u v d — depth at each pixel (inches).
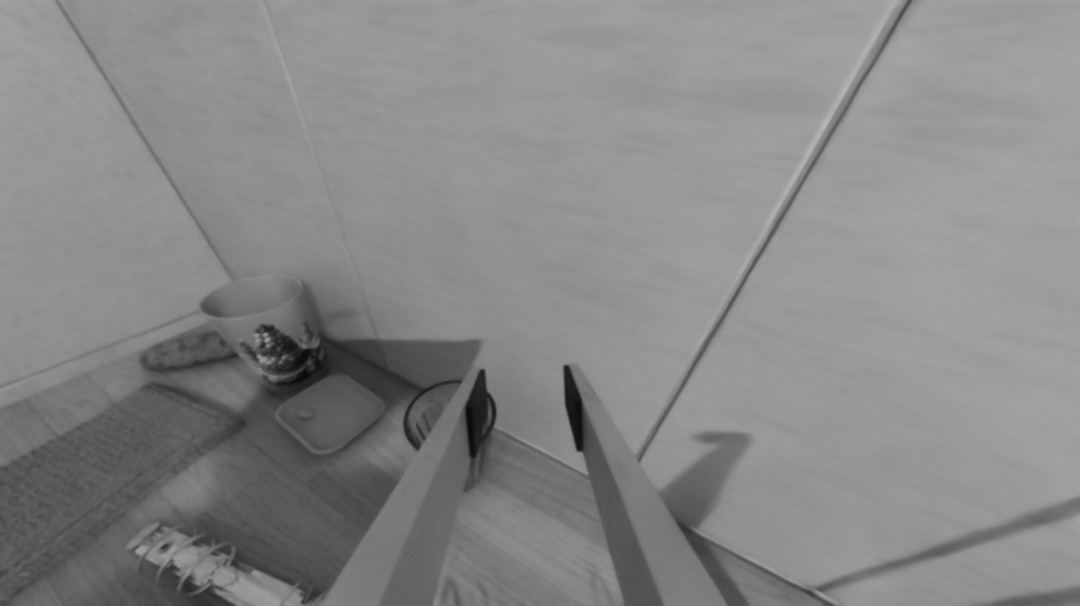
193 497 10.72
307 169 10.13
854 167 4.42
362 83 7.42
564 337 8.88
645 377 8.30
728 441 8.15
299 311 12.71
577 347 8.86
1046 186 3.77
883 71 3.86
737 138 4.84
